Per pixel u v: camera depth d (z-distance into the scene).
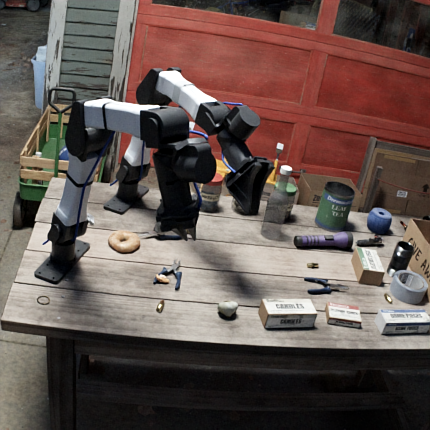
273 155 3.922
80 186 1.234
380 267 1.549
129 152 1.644
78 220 1.294
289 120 3.785
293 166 3.962
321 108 3.760
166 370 2.221
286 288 1.475
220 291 1.417
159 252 1.527
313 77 3.640
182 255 1.534
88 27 3.252
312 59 3.576
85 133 1.152
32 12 8.759
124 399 1.792
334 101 3.748
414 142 3.930
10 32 7.088
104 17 3.228
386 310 1.381
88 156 1.202
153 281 1.393
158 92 1.509
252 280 1.483
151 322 1.266
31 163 2.676
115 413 1.965
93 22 3.233
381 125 3.846
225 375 2.251
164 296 1.360
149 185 3.655
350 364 1.402
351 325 1.362
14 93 4.873
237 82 3.638
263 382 2.246
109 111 1.084
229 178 1.317
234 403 1.849
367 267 1.537
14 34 7.085
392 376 2.374
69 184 1.251
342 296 1.481
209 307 1.352
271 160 3.931
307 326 1.337
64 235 1.307
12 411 1.859
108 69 3.401
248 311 1.362
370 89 3.717
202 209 1.784
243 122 1.275
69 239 1.331
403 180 3.700
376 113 3.810
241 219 1.776
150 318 1.278
